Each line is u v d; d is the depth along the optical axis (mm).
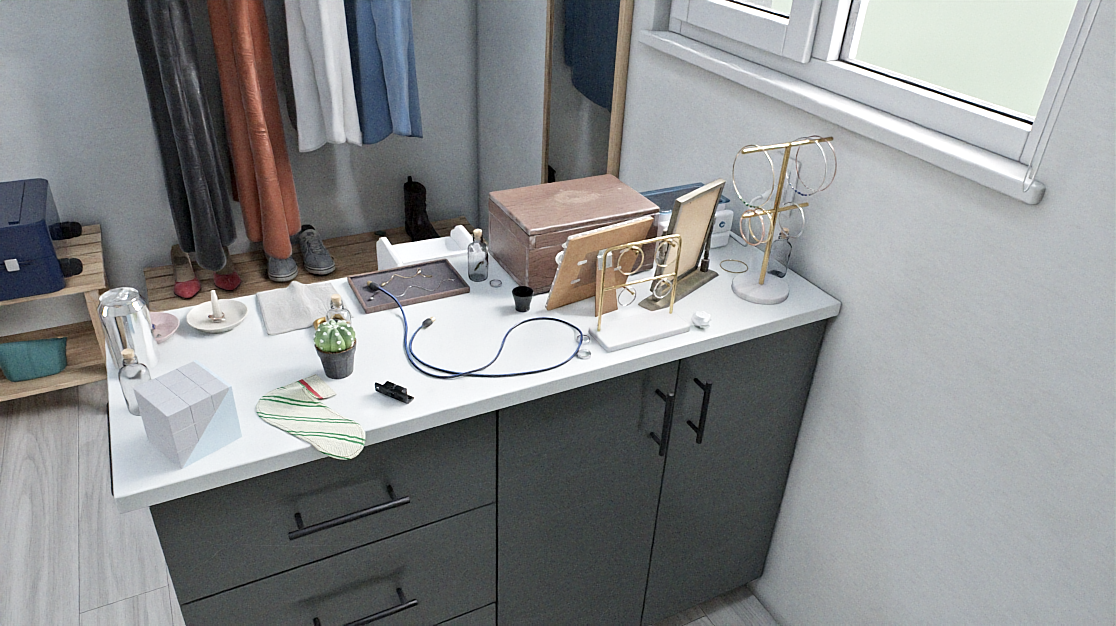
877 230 1414
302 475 1152
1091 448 1147
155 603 1905
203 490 1063
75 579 1954
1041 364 1189
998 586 1340
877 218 1408
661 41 1838
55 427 2429
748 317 1459
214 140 2266
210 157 2262
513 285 1523
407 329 1367
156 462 1065
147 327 1207
